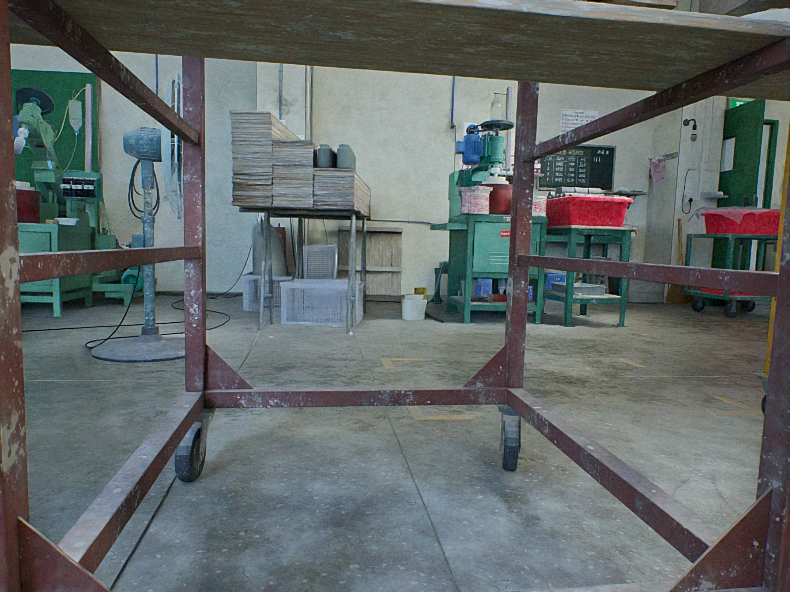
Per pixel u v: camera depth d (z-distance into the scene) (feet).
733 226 15.158
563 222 13.039
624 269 2.858
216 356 4.179
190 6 1.785
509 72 2.368
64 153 16.935
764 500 1.888
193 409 3.800
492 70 2.348
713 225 15.895
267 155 10.331
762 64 1.990
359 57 2.232
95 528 2.177
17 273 1.526
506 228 12.649
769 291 1.945
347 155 10.231
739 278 2.084
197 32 2.011
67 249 12.316
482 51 2.121
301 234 13.529
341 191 10.341
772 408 1.896
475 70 2.355
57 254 1.817
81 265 2.002
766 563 1.911
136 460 2.843
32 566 1.562
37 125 12.695
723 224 15.502
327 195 10.364
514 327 4.434
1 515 1.479
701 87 2.305
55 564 1.570
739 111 18.217
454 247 13.793
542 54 2.134
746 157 17.815
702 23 1.835
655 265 2.601
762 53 1.991
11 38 2.131
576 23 1.829
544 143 3.884
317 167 10.859
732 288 2.118
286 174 10.379
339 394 4.287
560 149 3.735
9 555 1.505
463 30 1.918
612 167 19.870
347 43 2.078
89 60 2.109
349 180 10.366
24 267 1.609
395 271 18.796
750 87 2.481
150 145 8.126
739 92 2.564
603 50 2.071
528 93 4.249
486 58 2.199
